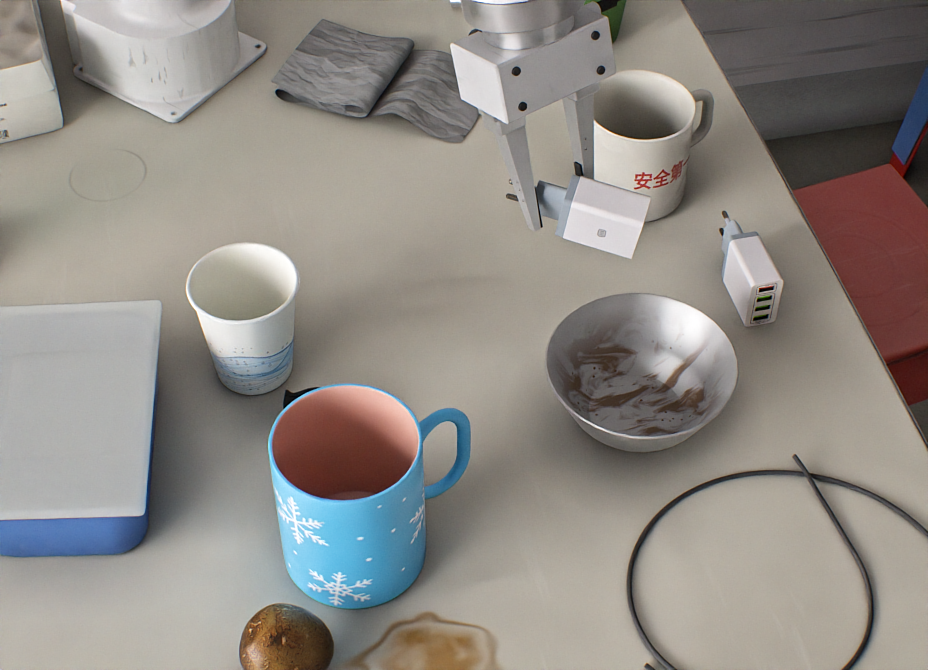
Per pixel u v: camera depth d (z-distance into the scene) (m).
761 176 1.352
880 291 1.660
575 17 1.029
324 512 0.981
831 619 1.054
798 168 2.460
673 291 1.260
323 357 1.212
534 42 0.999
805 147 2.493
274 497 1.123
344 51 1.441
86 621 1.050
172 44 1.365
